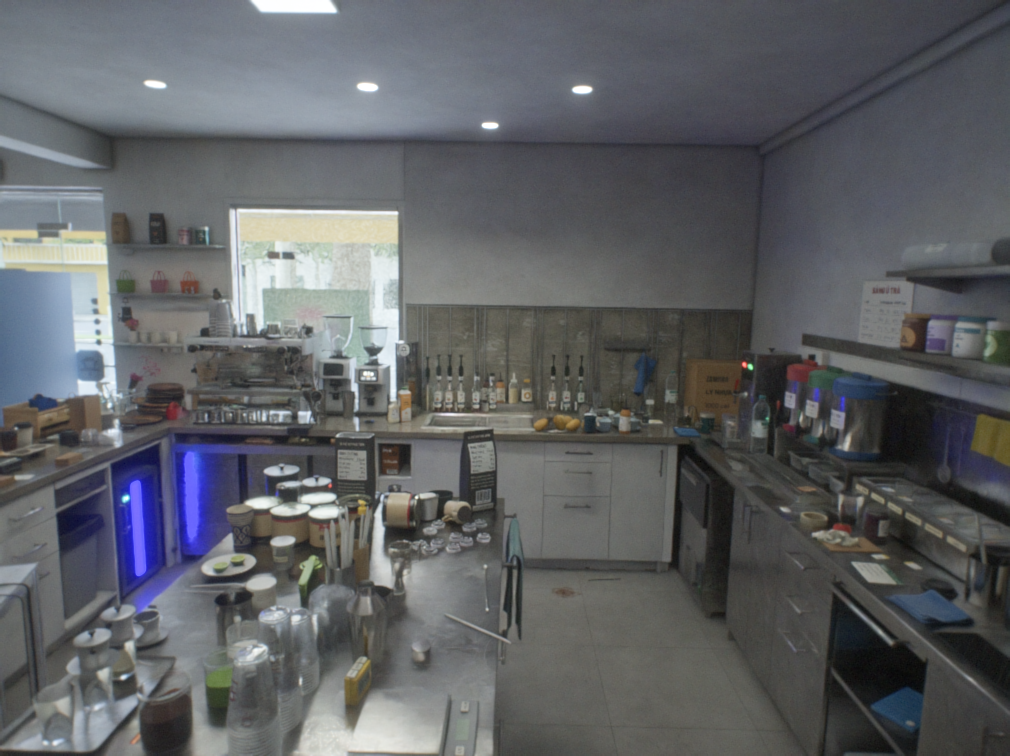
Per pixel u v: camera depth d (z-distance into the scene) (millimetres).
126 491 3587
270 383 4307
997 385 2226
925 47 2624
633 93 3307
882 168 3003
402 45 2702
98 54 2873
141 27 2559
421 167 4494
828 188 3518
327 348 4592
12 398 4114
